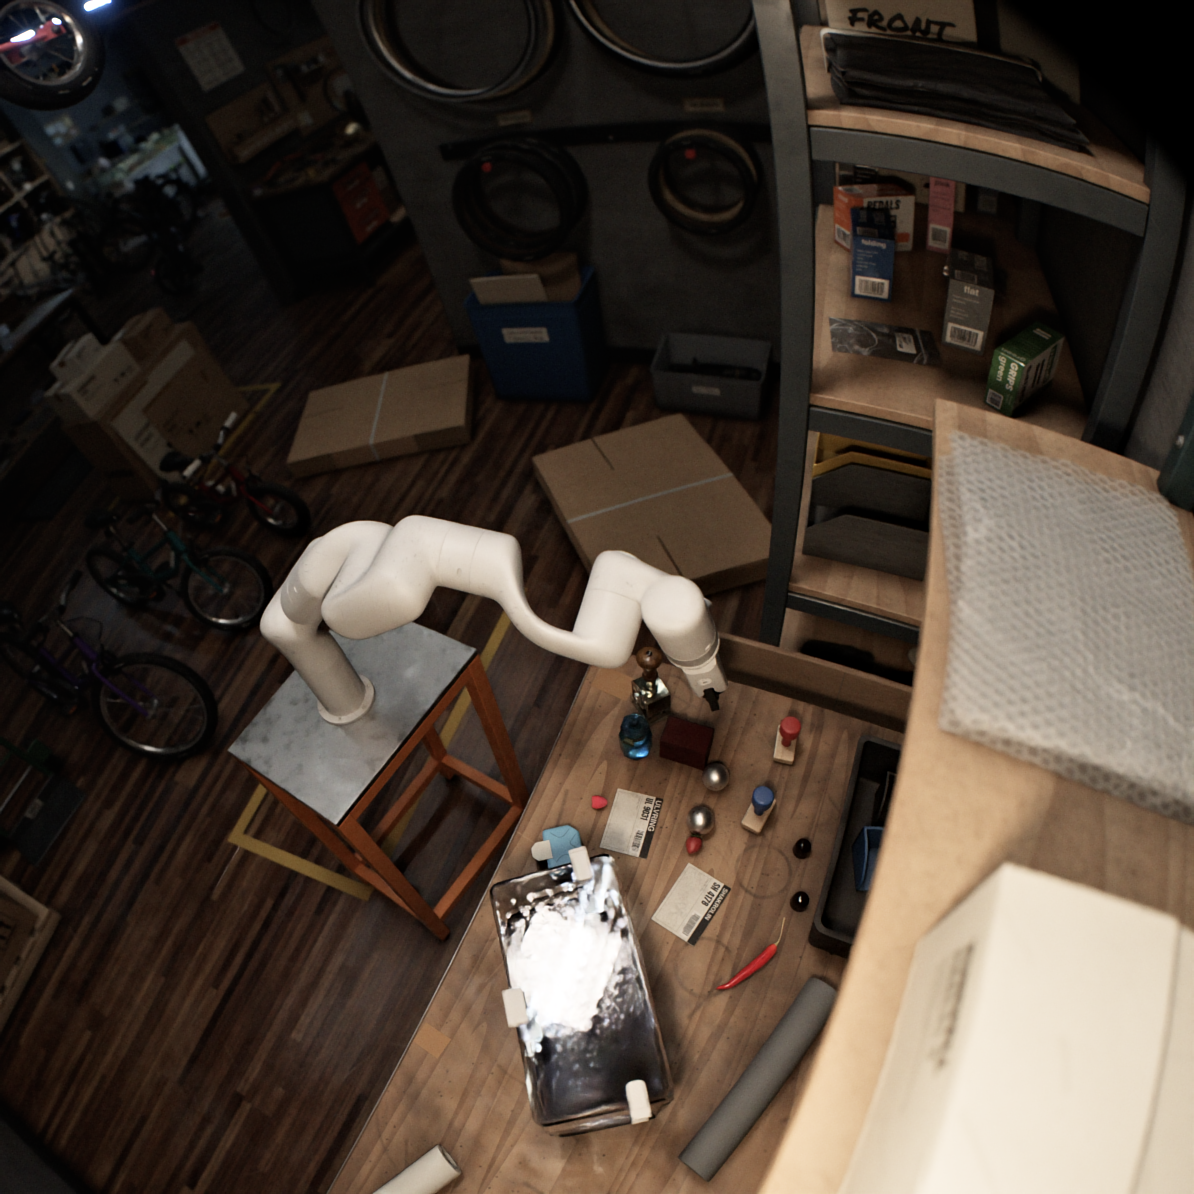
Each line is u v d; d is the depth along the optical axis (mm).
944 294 635
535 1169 910
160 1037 2315
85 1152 2266
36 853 2905
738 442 2250
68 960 2612
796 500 832
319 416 3185
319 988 2148
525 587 2395
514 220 2226
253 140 3153
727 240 1844
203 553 2637
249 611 2931
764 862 927
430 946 2054
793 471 791
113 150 8117
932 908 333
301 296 4162
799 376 655
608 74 1429
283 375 3725
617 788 1065
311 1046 2087
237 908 2380
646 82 1396
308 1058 2077
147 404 3271
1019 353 474
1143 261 230
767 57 321
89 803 2885
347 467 3077
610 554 742
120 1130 2243
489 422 2826
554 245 2028
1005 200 635
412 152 2084
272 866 2385
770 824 941
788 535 898
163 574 2874
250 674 2776
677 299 2216
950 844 339
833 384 665
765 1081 781
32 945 2615
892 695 1024
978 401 566
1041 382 506
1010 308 576
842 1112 321
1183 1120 150
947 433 420
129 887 2616
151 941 2479
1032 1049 197
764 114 1292
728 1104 797
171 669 2420
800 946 864
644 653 967
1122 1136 162
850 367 663
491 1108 968
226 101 2947
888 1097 292
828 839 894
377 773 1359
